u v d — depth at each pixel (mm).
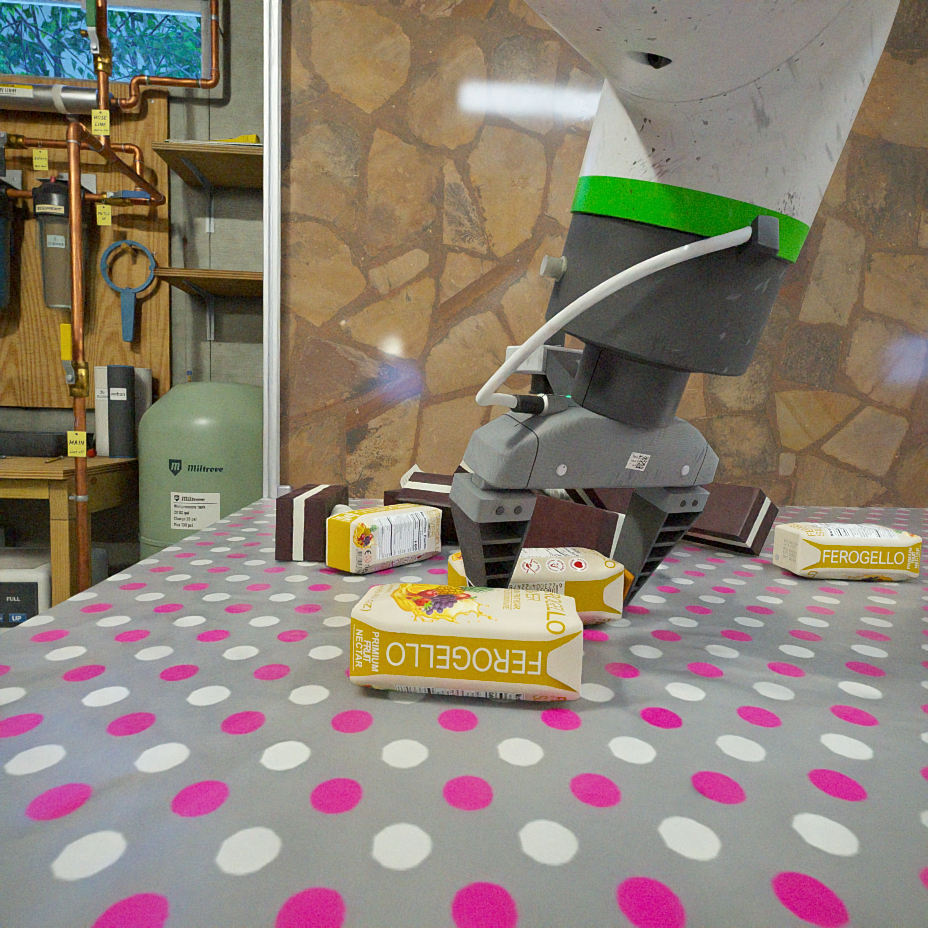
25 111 1679
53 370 1740
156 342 1754
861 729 247
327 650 315
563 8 153
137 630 336
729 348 256
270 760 214
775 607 413
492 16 868
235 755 216
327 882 158
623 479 309
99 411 1666
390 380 898
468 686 256
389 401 901
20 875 158
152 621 351
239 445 1409
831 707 266
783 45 180
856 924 150
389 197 877
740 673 300
